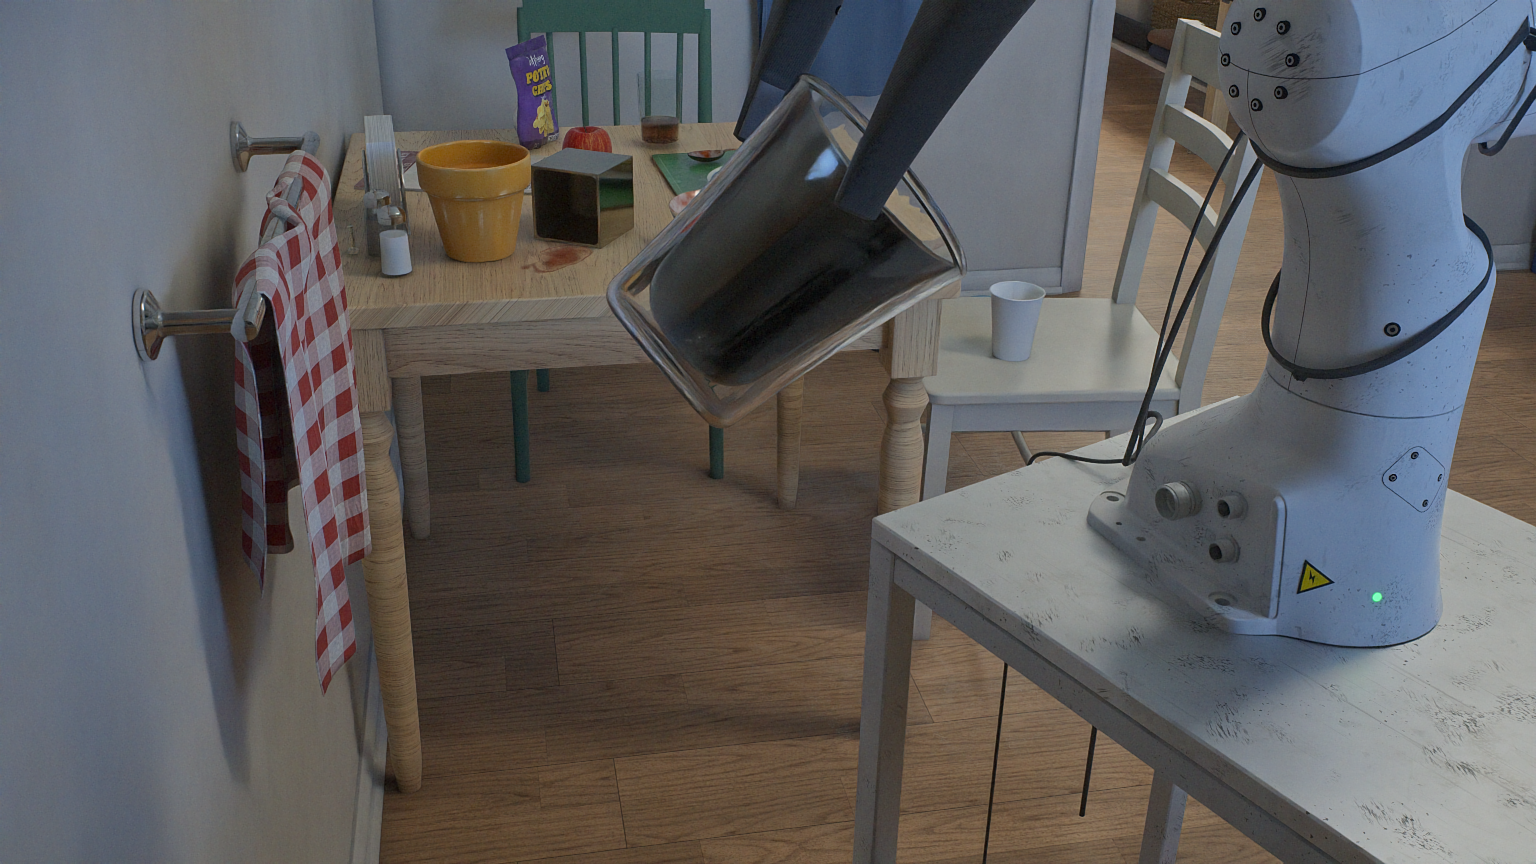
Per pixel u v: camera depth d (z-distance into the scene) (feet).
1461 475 9.762
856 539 8.820
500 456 9.727
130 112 3.119
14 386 2.257
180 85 3.656
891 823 3.473
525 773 6.784
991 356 7.643
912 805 6.636
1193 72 7.654
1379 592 2.700
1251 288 13.030
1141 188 8.134
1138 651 2.697
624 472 9.554
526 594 8.185
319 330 3.818
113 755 2.657
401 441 8.409
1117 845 6.423
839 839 6.422
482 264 5.932
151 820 2.890
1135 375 7.453
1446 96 2.252
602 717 7.180
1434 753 2.441
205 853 3.344
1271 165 2.417
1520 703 2.574
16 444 2.248
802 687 7.440
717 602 8.150
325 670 3.680
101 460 2.712
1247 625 2.747
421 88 11.016
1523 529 3.149
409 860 6.248
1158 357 3.304
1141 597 2.867
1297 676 2.635
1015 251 12.619
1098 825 6.539
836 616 8.045
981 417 7.340
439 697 7.301
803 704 7.310
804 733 7.098
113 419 2.814
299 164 4.081
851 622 7.994
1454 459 9.979
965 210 12.354
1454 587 2.926
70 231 2.614
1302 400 2.643
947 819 6.555
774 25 1.604
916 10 11.297
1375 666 2.669
